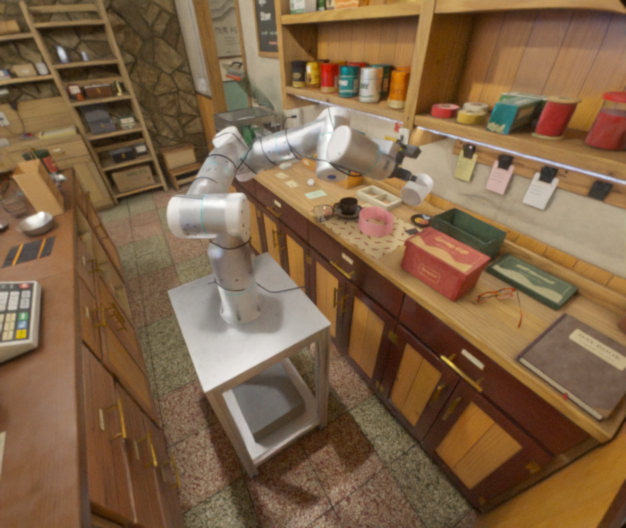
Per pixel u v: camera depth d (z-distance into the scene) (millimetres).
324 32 1460
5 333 807
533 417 757
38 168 1400
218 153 945
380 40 1212
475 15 893
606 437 616
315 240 1441
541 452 775
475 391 902
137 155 3541
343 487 1285
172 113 3670
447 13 832
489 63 916
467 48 948
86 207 1990
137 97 3391
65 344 855
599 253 869
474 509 1206
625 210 785
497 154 993
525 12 797
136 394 1248
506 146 778
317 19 1182
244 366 843
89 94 2913
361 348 1469
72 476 595
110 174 3634
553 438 729
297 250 1694
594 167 644
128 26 3024
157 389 1676
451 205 1226
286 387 1401
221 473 1344
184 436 1474
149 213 3325
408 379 1210
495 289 961
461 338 870
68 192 1709
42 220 1417
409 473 1315
